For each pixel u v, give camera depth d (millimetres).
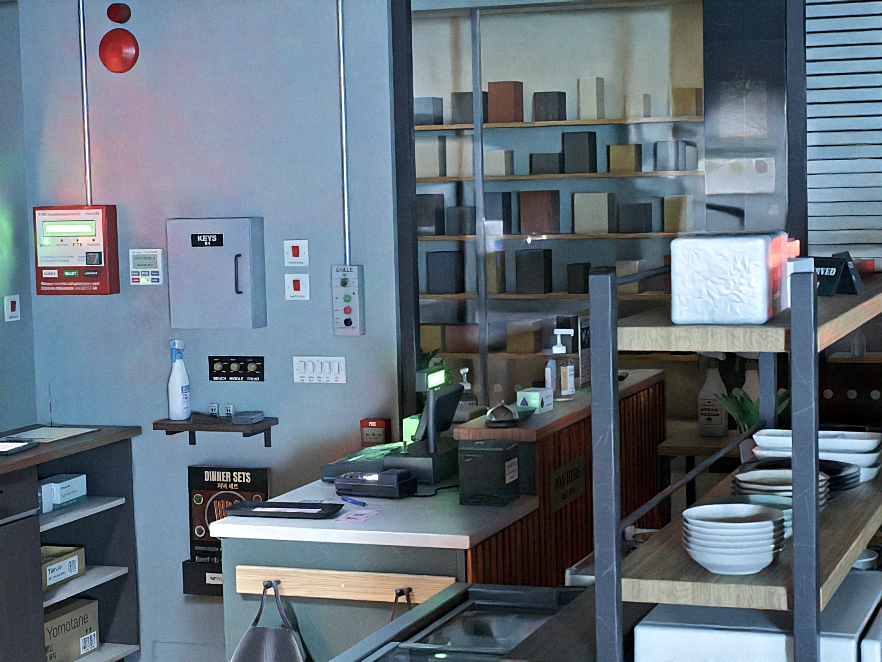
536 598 3707
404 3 5908
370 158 5957
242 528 4162
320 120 6006
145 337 6299
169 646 6357
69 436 6087
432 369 4630
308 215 6050
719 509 2151
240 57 6085
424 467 4600
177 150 6195
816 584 1973
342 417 6072
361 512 4273
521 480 4453
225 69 6107
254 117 6086
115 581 6381
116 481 6345
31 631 5730
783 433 2742
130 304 6308
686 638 2060
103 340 6357
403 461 4617
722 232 2194
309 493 4551
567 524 4666
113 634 6402
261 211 6107
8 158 6305
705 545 2067
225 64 6106
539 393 4684
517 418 4475
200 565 6241
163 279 6248
